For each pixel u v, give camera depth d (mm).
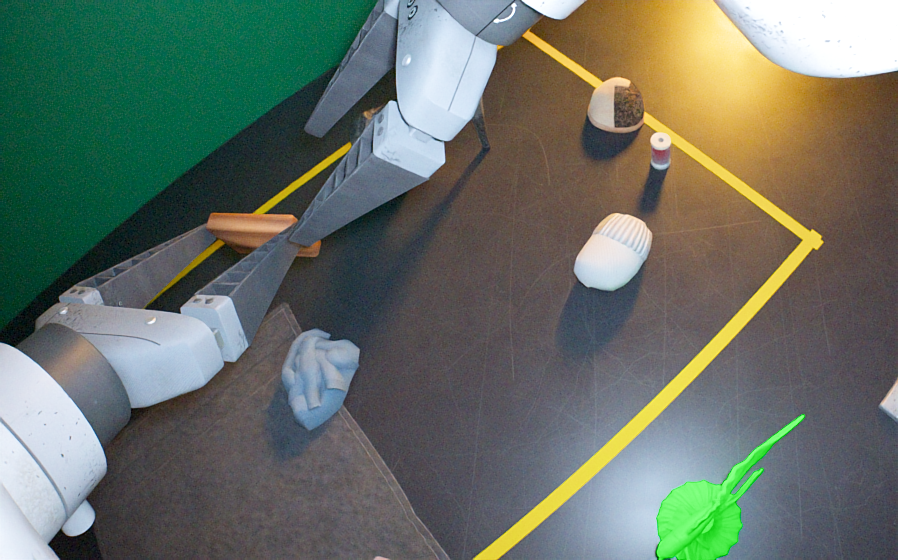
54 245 625
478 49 232
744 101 740
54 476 121
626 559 417
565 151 714
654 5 889
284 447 492
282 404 522
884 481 429
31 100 516
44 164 566
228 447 490
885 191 628
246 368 550
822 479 441
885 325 526
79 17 523
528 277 607
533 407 515
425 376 542
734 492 445
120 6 561
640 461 473
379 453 492
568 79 797
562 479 468
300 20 783
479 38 234
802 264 583
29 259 597
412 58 225
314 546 427
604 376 529
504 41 243
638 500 451
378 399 528
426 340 568
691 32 839
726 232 618
